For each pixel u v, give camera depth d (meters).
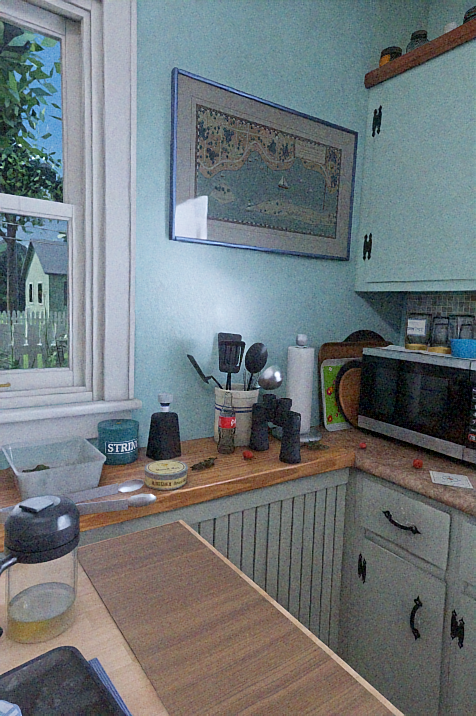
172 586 0.757
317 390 1.768
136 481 1.063
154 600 0.721
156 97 1.294
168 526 0.955
